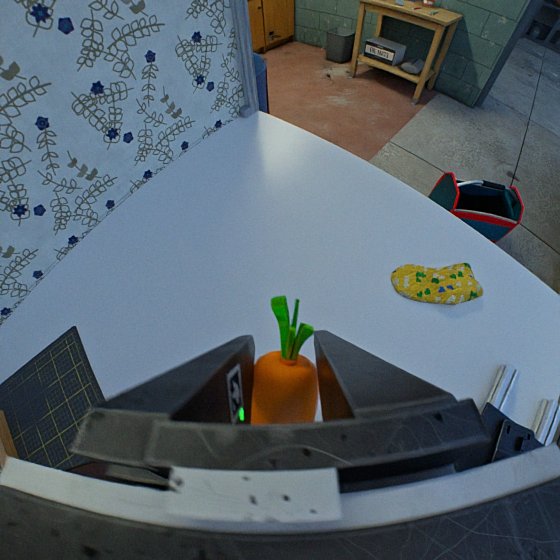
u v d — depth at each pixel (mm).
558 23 3098
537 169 1787
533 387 385
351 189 589
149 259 528
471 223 1307
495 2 1335
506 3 1291
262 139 674
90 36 313
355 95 2176
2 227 380
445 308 464
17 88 279
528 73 2750
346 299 480
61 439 369
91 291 500
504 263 499
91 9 284
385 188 589
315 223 551
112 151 496
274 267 511
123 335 460
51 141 376
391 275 492
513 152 1871
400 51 1989
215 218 565
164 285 502
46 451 357
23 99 296
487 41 1597
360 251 520
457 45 1792
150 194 606
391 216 555
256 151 653
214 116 660
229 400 79
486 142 1913
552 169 1797
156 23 377
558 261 1399
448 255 511
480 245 520
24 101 299
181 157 658
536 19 3570
